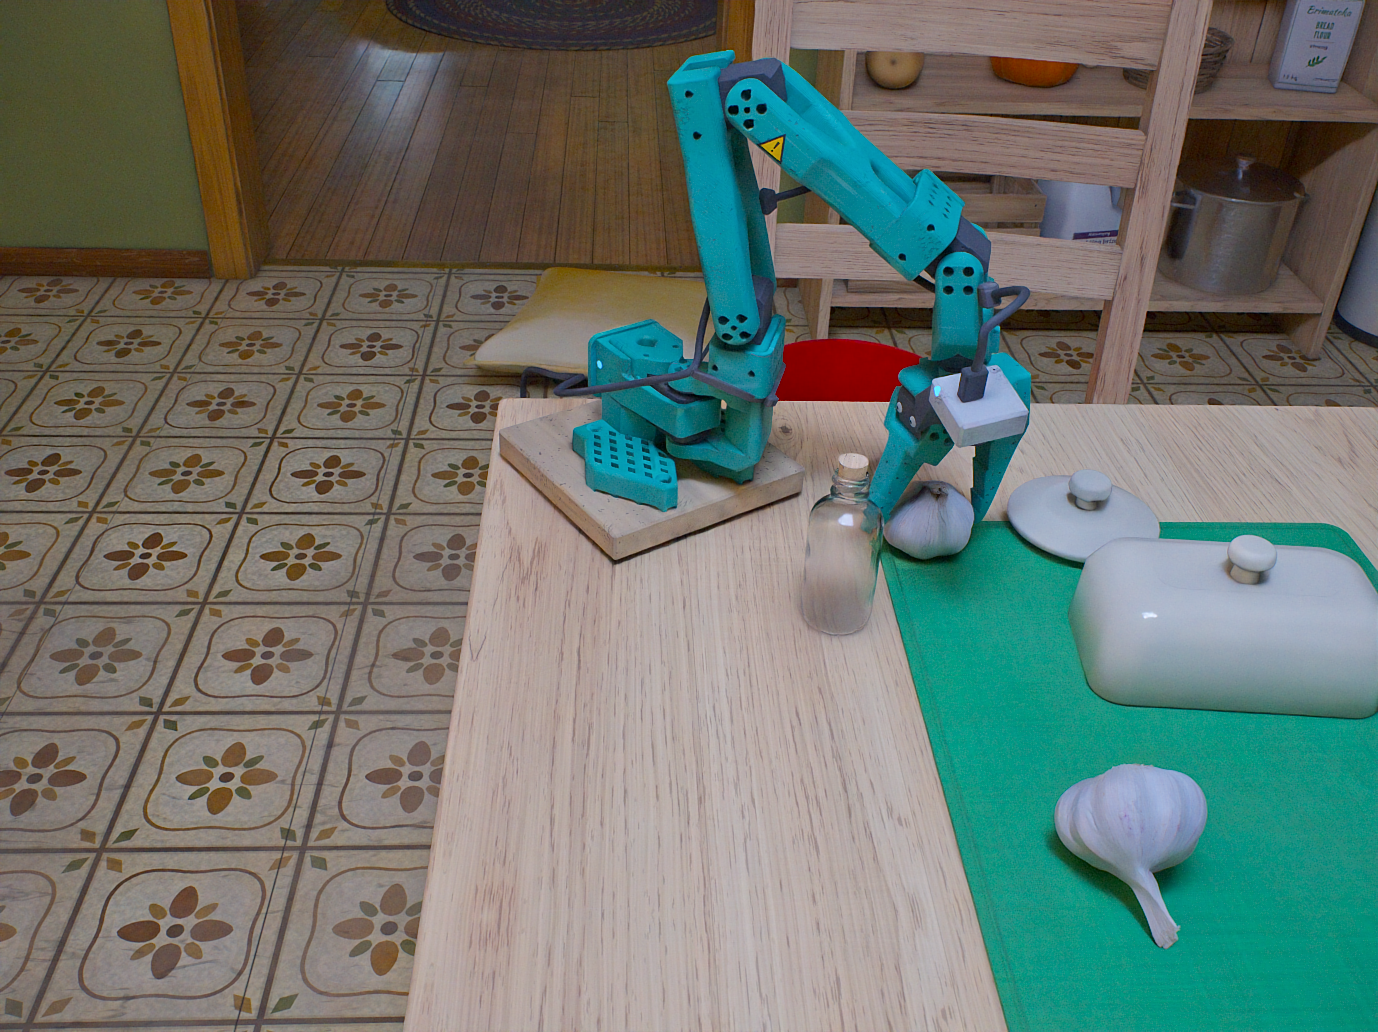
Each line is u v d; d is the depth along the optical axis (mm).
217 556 2003
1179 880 585
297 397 2405
